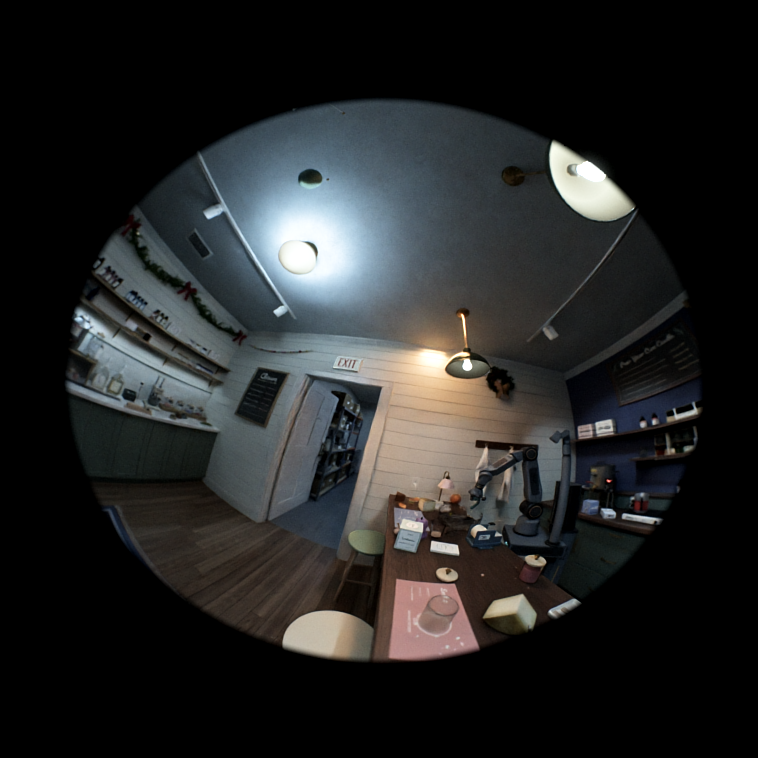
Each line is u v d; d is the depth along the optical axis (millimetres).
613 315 583
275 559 623
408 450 1377
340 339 2000
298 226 705
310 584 480
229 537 623
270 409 1609
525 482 654
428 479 1240
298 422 1704
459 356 922
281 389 1728
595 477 589
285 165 273
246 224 620
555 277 643
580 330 899
